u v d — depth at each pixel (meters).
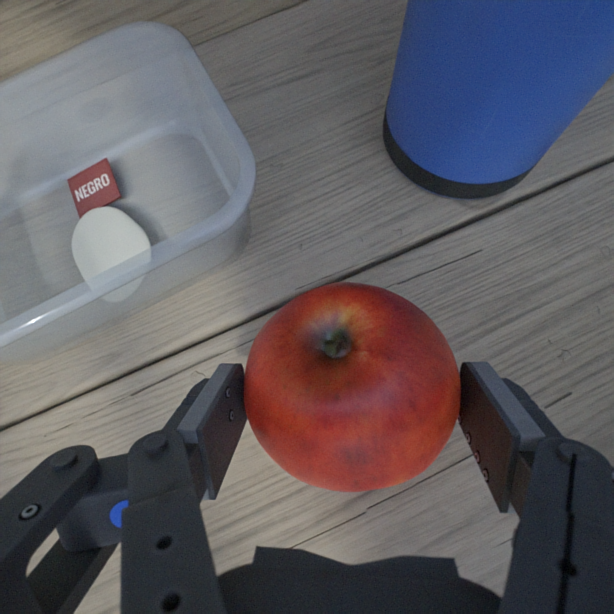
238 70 0.202
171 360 0.161
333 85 0.195
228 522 0.141
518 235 0.164
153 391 0.158
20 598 0.059
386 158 0.180
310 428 0.091
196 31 0.202
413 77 0.131
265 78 0.199
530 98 0.112
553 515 0.052
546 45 0.096
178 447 0.079
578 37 0.093
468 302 0.158
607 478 0.063
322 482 0.101
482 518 0.135
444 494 0.138
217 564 0.138
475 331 0.154
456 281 0.161
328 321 0.104
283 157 0.185
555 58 0.099
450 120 0.130
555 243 0.162
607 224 0.162
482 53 0.105
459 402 0.104
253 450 0.148
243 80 0.200
